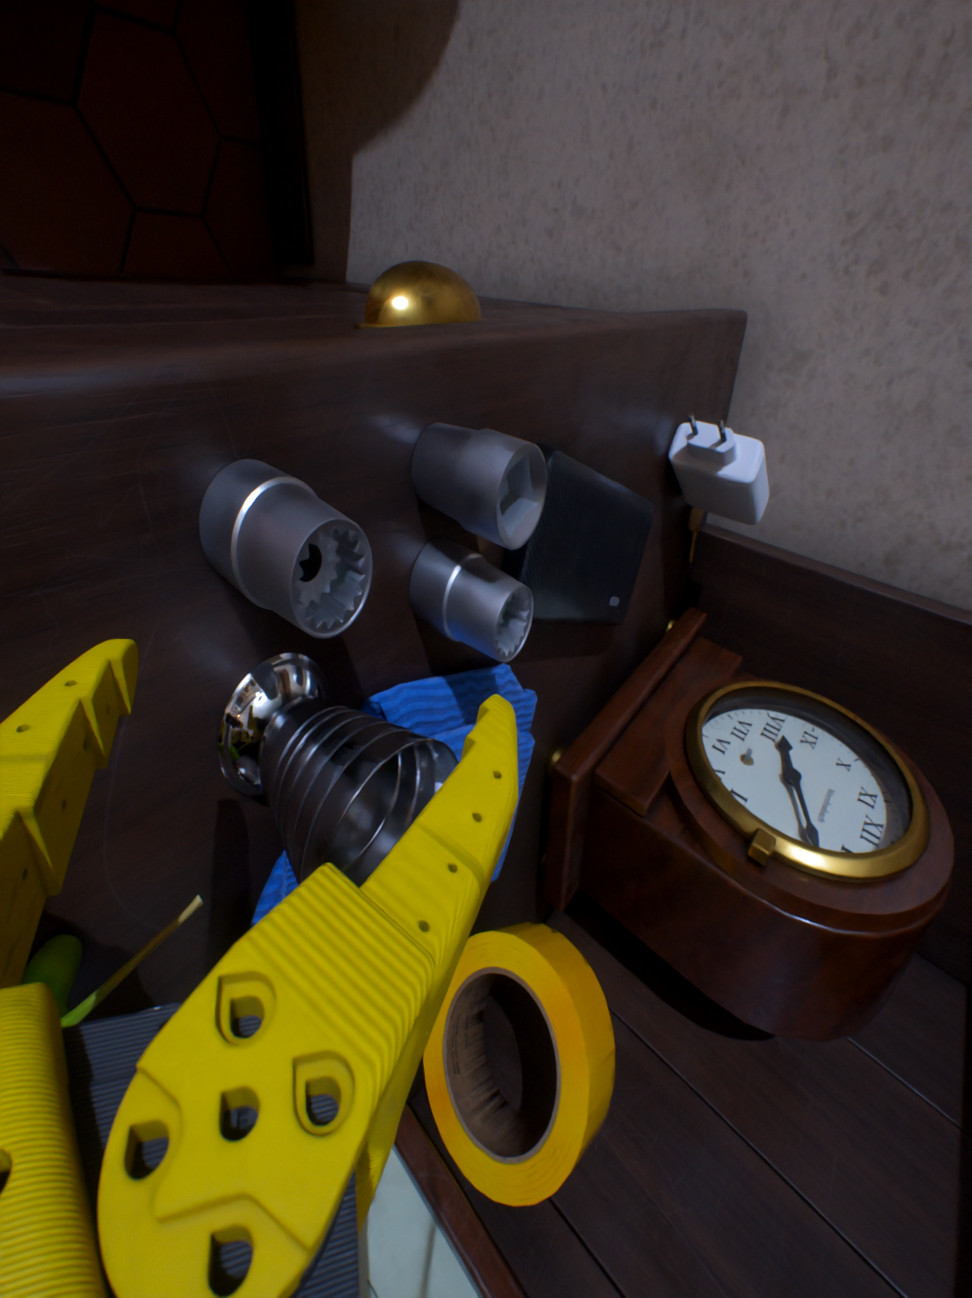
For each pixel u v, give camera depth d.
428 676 0.250
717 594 0.505
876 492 0.435
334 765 0.143
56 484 0.123
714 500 0.400
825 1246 0.328
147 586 0.144
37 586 0.126
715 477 0.368
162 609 0.149
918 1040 0.418
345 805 0.132
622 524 0.326
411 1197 0.304
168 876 0.175
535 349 0.241
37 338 0.220
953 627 0.391
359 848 0.181
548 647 0.334
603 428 0.308
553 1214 0.331
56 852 0.082
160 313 0.323
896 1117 0.379
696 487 0.397
